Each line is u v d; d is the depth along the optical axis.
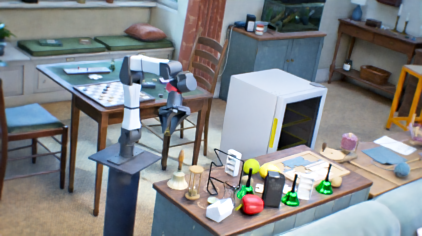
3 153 3.474
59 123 3.671
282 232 2.316
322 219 2.264
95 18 5.707
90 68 3.897
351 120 5.982
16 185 3.789
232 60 5.775
